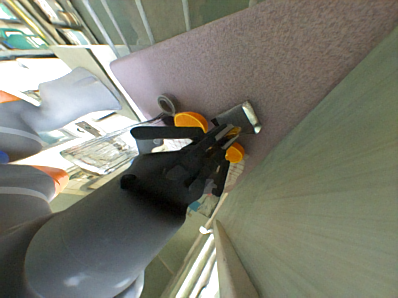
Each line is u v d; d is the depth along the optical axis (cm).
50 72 73.3
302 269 7.4
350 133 10.7
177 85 14.8
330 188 9.1
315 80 7.7
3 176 20.1
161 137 7.1
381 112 9.0
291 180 15.5
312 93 8.4
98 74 39.7
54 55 99.7
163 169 7.5
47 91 37.4
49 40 83.1
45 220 6.0
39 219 6.0
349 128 11.2
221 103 13.5
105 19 85.5
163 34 72.8
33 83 99.2
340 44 6.1
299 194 12.2
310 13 5.8
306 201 10.6
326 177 10.1
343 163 9.4
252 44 7.9
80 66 41.9
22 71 92.5
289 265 8.3
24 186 16.8
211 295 34.4
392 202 5.4
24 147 28.5
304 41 6.6
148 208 5.1
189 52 10.5
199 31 9.0
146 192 6.5
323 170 11.0
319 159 12.6
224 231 31.7
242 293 7.8
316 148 14.6
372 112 9.8
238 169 27.2
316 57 6.9
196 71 11.8
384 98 9.5
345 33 5.8
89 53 32.0
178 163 7.3
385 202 5.7
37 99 97.2
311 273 6.8
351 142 9.9
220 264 12.2
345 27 5.6
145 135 6.5
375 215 5.7
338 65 6.7
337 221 7.2
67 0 79.2
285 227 11.1
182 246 160.9
